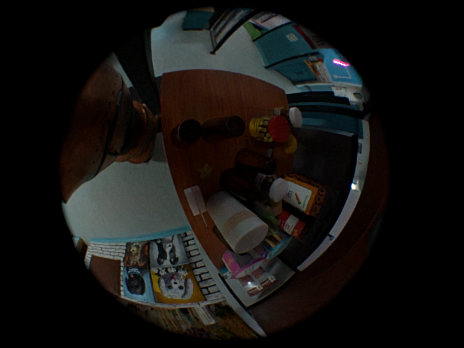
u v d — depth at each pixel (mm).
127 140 339
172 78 139
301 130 367
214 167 248
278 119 188
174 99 163
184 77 151
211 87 187
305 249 407
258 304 205
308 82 1079
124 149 343
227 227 170
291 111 217
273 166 197
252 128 241
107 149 118
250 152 237
